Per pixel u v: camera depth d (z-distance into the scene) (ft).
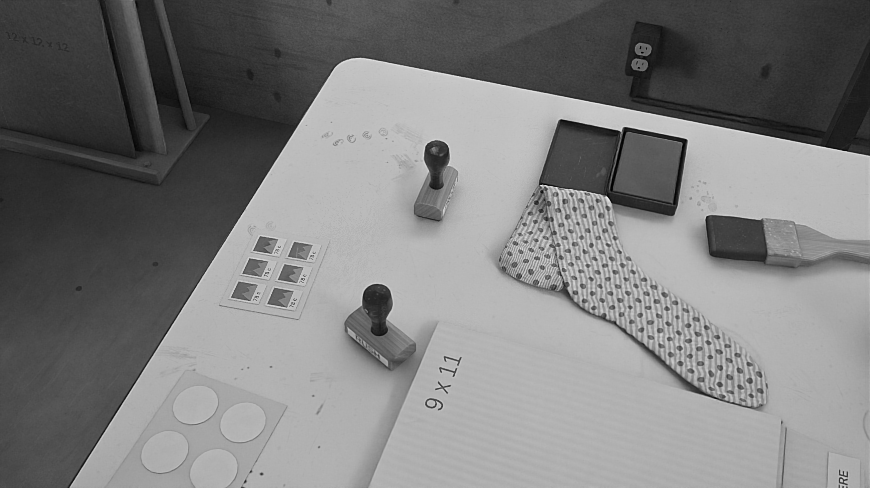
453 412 2.317
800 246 2.715
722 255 2.707
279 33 6.826
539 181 2.932
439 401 2.339
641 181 2.910
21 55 6.792
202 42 7.149
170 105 7.723
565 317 2.578
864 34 5.391
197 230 6.699
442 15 6.236
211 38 7.085
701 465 2.218
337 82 3.334
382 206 2.884
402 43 6.532
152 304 6.208
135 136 7.137
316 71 7.005
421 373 2.400
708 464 2.220
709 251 2.729
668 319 2.556
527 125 3.171
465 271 2.696
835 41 5.482
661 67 6.006
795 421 2.345
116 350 5.936
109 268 6.432
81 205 6.872
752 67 5.794
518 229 2.797
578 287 2.625
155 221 6.760
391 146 3.087
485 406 2.331
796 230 2.760
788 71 5.735
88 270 6.418
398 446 2.248
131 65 6.670
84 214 6.805
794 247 2.704
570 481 2.185
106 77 6.674
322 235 2.794
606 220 2.802
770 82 5.836
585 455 2.235
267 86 7.298
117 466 2.240
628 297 2.612
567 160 3.030
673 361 2.454
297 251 2.737
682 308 2.583
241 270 2.686
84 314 6.142
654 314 2.566
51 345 5.960
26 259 6.486
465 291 2.642
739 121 6.070
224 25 6.938
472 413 2.316
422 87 3.318
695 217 2.861
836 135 5.549
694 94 6.087
